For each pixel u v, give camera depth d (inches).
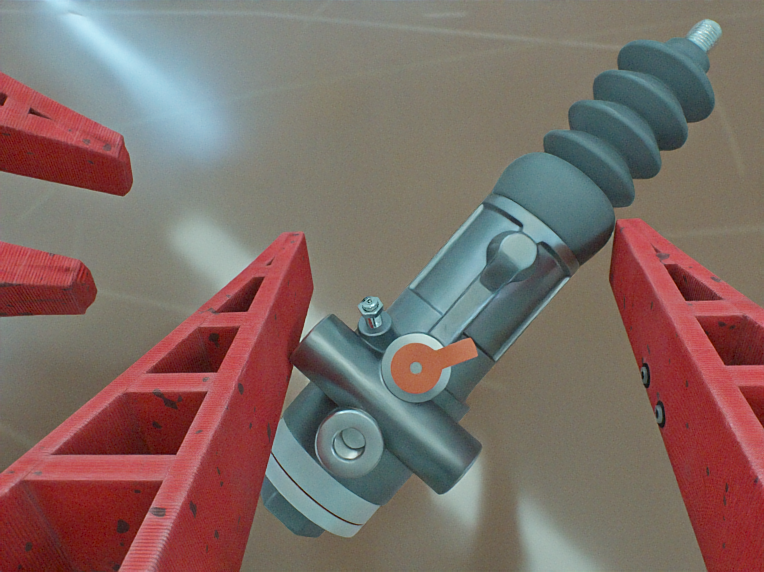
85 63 10.16
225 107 9.77
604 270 8.66
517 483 7.84
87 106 9.90
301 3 10.33
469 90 9.66
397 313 4.39
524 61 9.78
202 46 10.15
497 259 4.02
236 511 3.05
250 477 3.26
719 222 8.80
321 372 3.91
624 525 7.64
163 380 3.17
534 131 9.39
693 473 3.00
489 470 7.91
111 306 8.83
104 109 9.86
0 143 3.79
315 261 8.90
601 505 7.72
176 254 9.03
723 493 2.66
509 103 9.56
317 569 7.64
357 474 3.84
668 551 7.52
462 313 4.11
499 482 7.86
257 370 3.42
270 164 9.42
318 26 10.17
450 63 9.83
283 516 4.36
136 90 9.95
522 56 9.81
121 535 2.83
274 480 4.22
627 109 4.35
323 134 9.54
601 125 4.32
